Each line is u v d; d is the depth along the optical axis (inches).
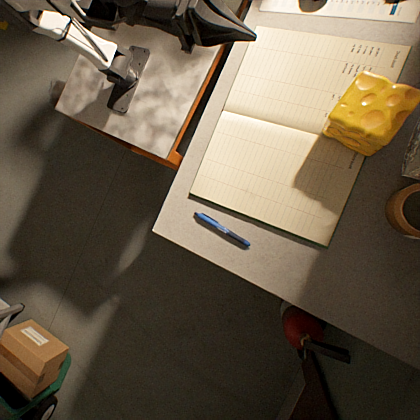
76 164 76.32
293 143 26.71
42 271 76.22
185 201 30.27
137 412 62.63
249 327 56.60
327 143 25.74
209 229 29.03
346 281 24.36
